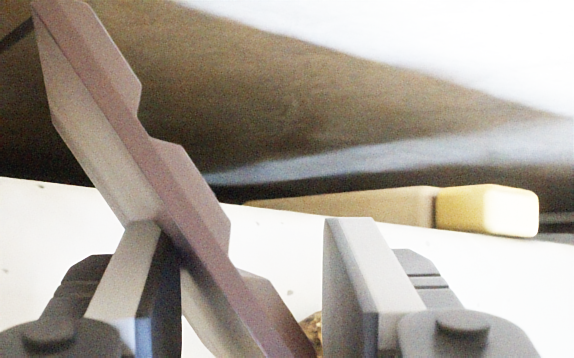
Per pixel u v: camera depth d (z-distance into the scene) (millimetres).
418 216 468
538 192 1125
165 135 823
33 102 692
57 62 90
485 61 494
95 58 80
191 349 302
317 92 599
